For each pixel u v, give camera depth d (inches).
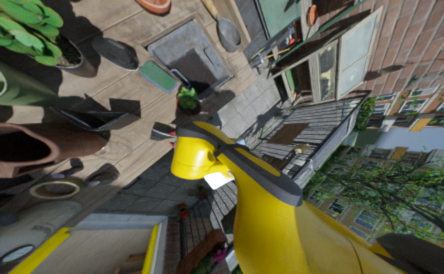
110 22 10.46
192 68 18.09
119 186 16.28
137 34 11.59
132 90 13.04
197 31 14.82
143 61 12.60
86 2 9.46
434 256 3.63
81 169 13.08
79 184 13.41
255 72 54.37
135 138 15.04
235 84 19.61
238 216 3.74
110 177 14.00
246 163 4.02
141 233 56.14
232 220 34.82
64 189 13.32
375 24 33.25
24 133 8.99
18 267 26.86
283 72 52.77
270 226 2.97
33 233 9.93
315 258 2.51
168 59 15.57
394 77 42.14
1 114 9.43
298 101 68.87
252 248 3.04
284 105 76.52
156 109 15.00
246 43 15.89
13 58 8.78
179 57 16.58
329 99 50.53
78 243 42.83
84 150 10.25
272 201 3.21
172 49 14.79
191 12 13.07
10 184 10.10
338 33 38.82
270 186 3.37
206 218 79.48
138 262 62.67
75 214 14.03
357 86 47.56
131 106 13.55
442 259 3.51
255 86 57.65
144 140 15.68
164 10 10.89
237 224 3.70
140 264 64.07
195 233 60.66
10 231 9.26
